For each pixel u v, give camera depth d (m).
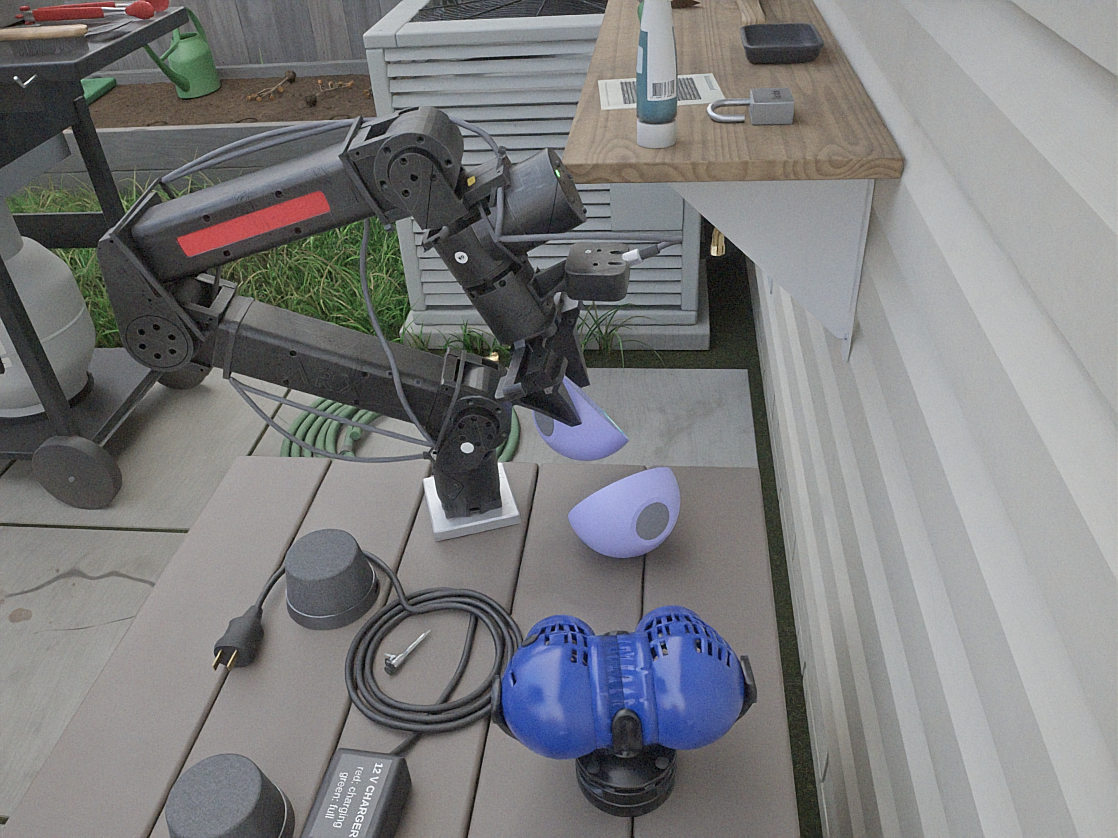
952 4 0.620
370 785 0.589
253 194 0.650
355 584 0.744
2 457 1.792
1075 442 0.419
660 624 0.573
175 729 0.675
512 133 1.909
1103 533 0.384
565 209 0.651
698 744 0.542
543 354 0.706
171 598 0.787
